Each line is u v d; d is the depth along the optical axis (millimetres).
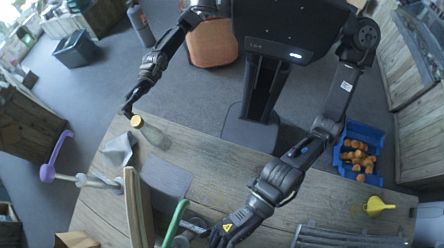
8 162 1337
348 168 1263
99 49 2161
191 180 526
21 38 2346
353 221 441
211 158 556
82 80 1902
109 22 2307
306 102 1662
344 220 447
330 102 426
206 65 1685
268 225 463
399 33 1422
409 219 398
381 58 1894
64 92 1838
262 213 275
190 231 354
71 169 1381
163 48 497
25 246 849
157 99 1707
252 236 450
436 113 857
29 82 1880
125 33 2271
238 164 546
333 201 479
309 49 378
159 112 1643
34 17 2361
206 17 390
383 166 1337
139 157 557
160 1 2665
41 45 2666
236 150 566
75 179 308
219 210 488
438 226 525
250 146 1234
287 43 386
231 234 257
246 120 1315
